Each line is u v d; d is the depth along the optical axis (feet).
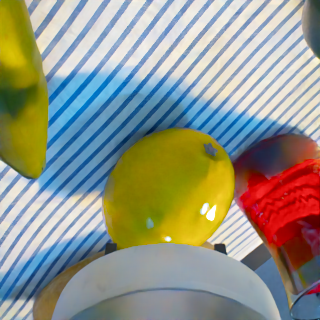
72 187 1.072
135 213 0.920
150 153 0.922
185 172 0.895
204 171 0.903
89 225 1.177
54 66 0.855
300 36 0.967
